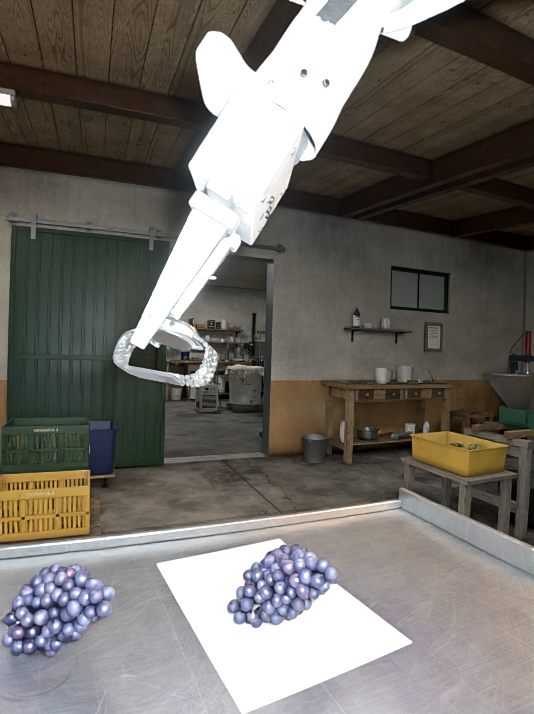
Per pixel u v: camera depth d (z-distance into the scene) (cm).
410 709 36.5
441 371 568.5
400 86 248.7
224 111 27.6
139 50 226.9
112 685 38.4
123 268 408.7
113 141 359.2
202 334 1026.2
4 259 376.1
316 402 498.0
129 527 276.5
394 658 43.2
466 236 572.1
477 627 48.4
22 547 61.6
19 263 374.9
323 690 38.8
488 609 52.0
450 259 570.5
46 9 193.7
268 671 41.1
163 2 188.2
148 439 421.2
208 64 30.5
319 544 70.3
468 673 40.9
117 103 264.6
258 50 203.3
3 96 241.1
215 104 36.0
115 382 407.8
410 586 57.6
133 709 35.8
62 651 42.6
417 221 539.9
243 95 27.6
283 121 27.7
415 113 280.5
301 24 30.9
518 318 623.5
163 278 30.7
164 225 428.9
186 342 33.3
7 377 372.5
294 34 31.0
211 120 287.6
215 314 1037.5
